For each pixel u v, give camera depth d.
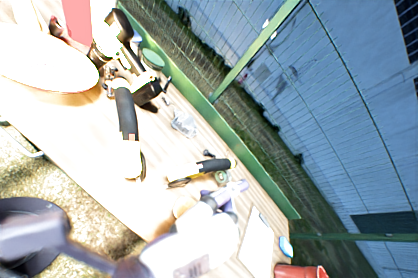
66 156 0.246
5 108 0.215
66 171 0.237
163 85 0.554
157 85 0.365
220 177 0.469
